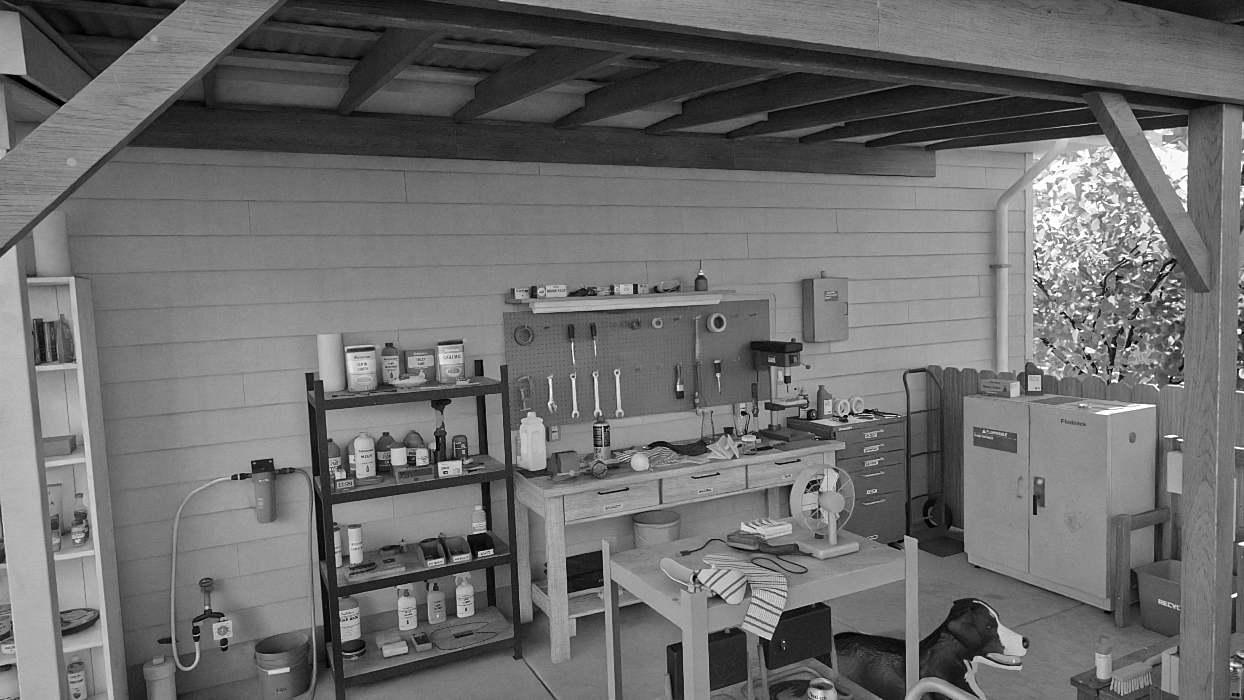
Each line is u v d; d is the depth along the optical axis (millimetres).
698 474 4207
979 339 6061
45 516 2146
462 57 3285
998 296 6025
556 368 4427
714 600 1607
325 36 2880
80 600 3479
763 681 1908
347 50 3152
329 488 3508
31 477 2103
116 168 3499
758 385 5061
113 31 2804
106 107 987
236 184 3712
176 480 3660
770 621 1621
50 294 3373
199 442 3695
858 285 5479
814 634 1966
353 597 3955
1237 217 2112
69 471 3436
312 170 3863
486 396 4316
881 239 5552
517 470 4186
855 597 4559
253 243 3761
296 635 3823
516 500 4325
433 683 3743
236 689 3762
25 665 2119
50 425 3397
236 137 3644
